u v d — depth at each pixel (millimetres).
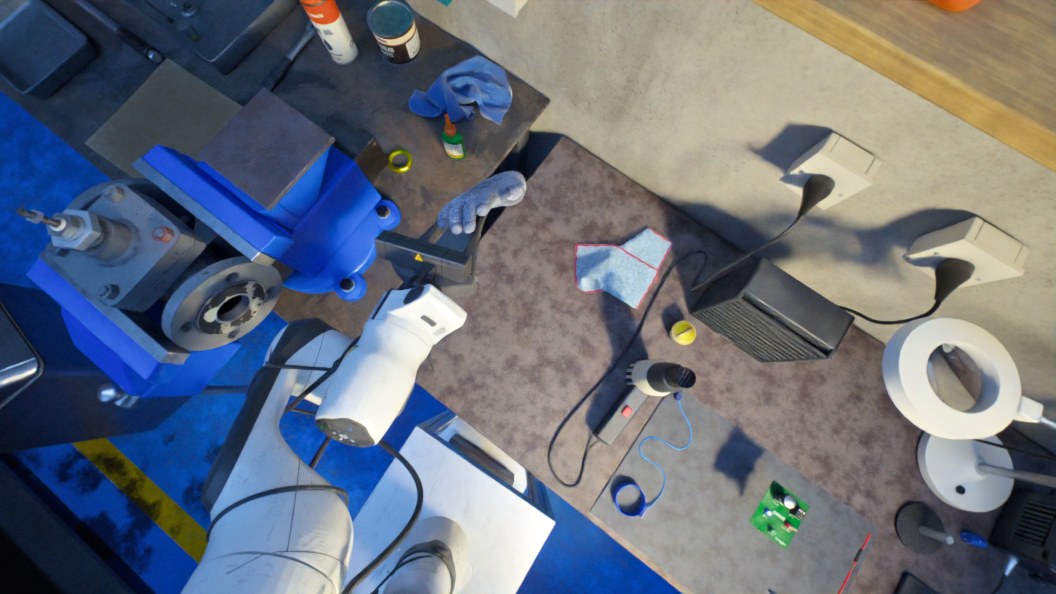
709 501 794
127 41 882
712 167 758
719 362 851
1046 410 737
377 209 786
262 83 873
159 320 581
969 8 243
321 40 912
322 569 291
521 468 1384
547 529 855
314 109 877
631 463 809
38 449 1546
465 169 846
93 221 447
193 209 549
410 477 877
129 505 1504
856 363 849
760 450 812
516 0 668
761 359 829
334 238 750
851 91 503
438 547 741
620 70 704
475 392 841
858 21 241
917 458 811
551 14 698
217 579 260
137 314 542
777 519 697
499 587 833
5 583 1364
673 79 652
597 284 882
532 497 1031
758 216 789
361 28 918
